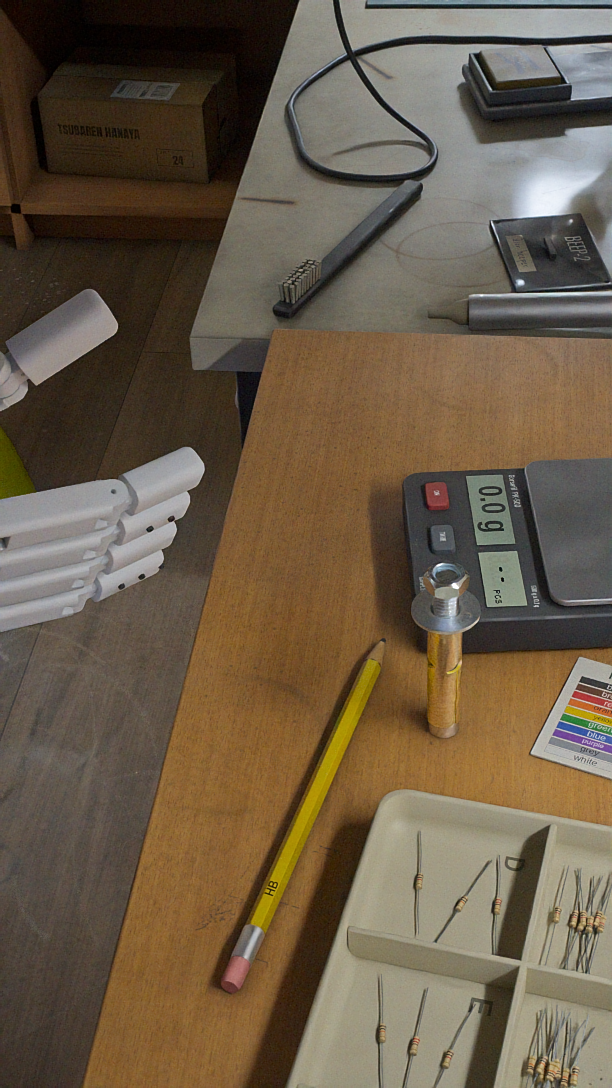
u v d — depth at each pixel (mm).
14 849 1574
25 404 2171
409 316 896
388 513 729
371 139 1070
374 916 551
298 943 549
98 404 2165
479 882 561
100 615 1835
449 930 546
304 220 987
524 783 601
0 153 2380
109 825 1593
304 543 714
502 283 920
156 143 2447
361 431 779
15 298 2388
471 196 1003
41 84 2528
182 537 1938
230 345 889
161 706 1718
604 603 641
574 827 561
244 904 562
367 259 947
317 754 616
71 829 1591
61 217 2507
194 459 549
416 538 682
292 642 665
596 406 787
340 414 790
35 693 1741
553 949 538
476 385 805
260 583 694
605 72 1110
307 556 707
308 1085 487
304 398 802
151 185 2478
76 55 2551
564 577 651
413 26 1217
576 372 811
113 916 1507
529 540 678
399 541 713
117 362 2243
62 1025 1417
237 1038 521
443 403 794
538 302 867
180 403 2159
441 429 777
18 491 2017
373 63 1166
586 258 932
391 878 563
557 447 763
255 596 688
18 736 1692
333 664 654
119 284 2409
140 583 1875
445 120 1088
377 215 974
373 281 927
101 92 2437
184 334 2293
